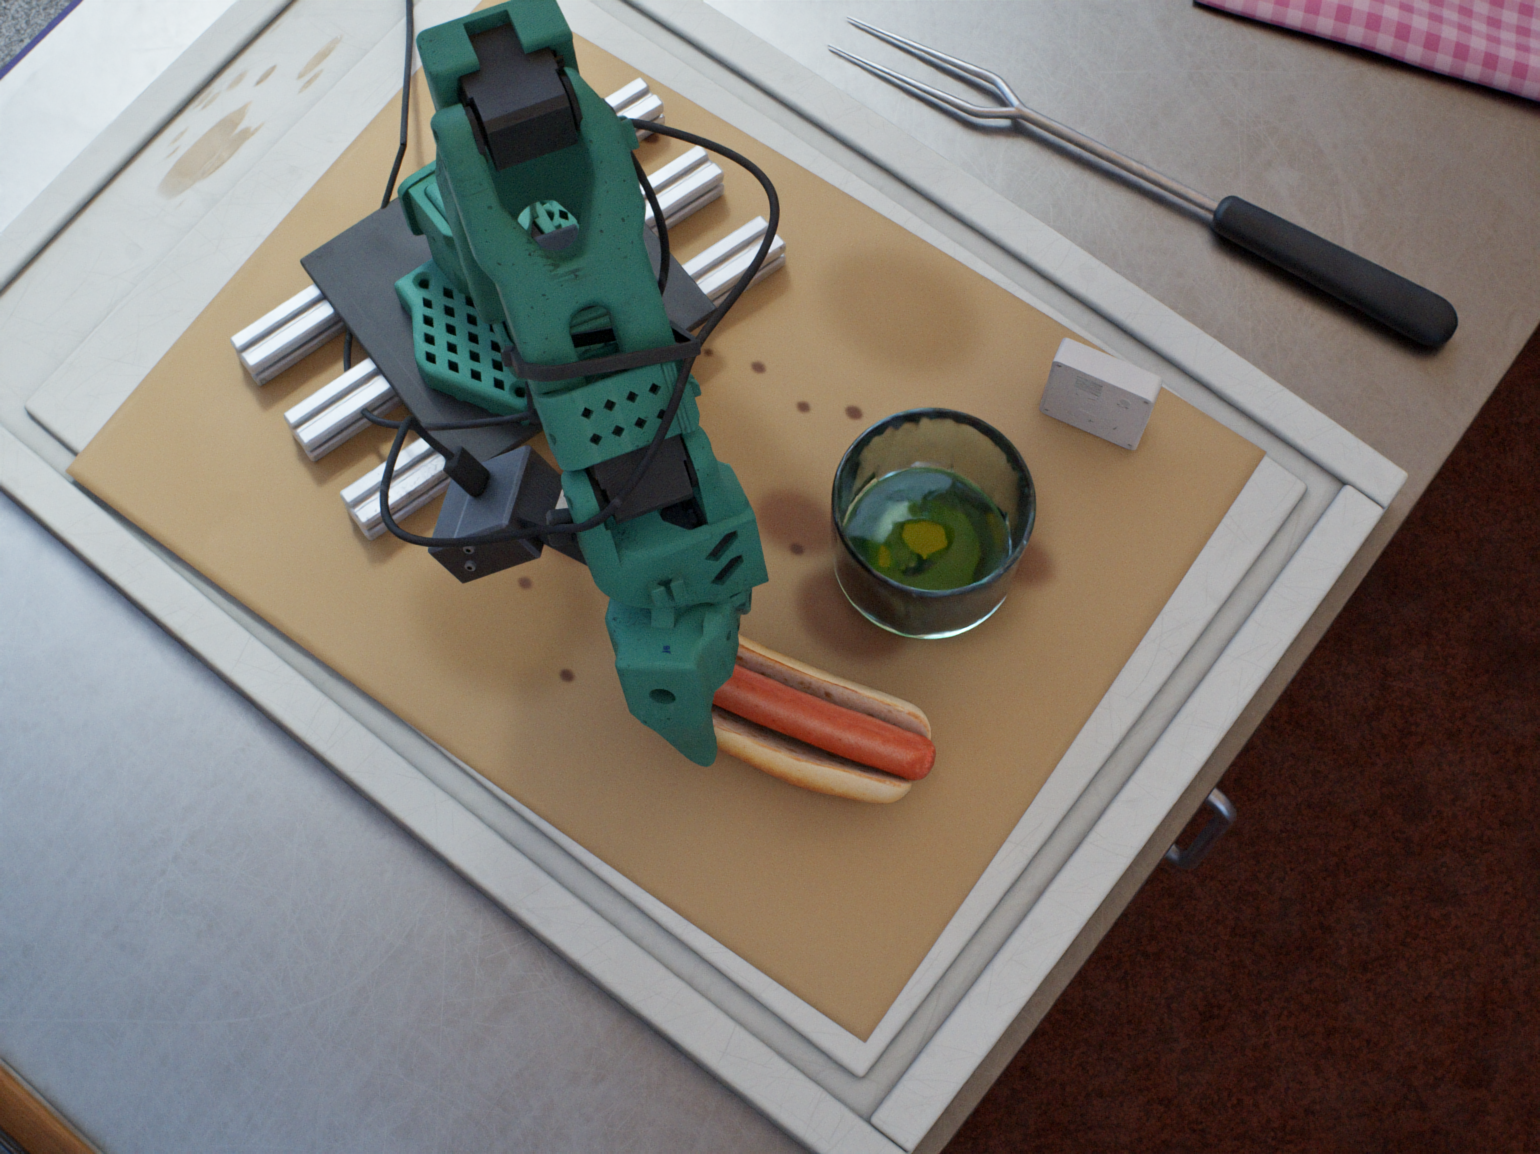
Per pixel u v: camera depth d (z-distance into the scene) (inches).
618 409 28.97
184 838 36.24
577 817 35.20
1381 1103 68.34
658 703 31.96
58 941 35.58
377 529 36.64
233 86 40.41
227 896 35.89
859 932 34.55
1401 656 73.75
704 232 39.00
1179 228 40.44
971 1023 34.04
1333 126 41.29
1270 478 37.36
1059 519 37.06
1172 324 38.40
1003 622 36.40
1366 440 38.92
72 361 38.11
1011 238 38.99
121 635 37.52
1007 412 37.76
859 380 37.97
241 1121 34.56
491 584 36.61
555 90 27.48
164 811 36.40
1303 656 37.46
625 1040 35.10
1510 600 74.49
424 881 36.01
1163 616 36.46
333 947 35.60
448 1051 35.01
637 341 29.04
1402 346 39.60
